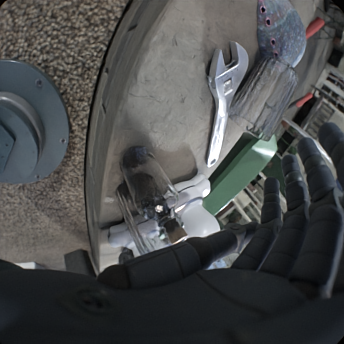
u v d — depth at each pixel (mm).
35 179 426
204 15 57
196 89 117
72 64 273
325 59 1078
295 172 60
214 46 84
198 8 51
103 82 309
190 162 218
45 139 359
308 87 1653
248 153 727
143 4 136
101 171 155
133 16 176
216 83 105
